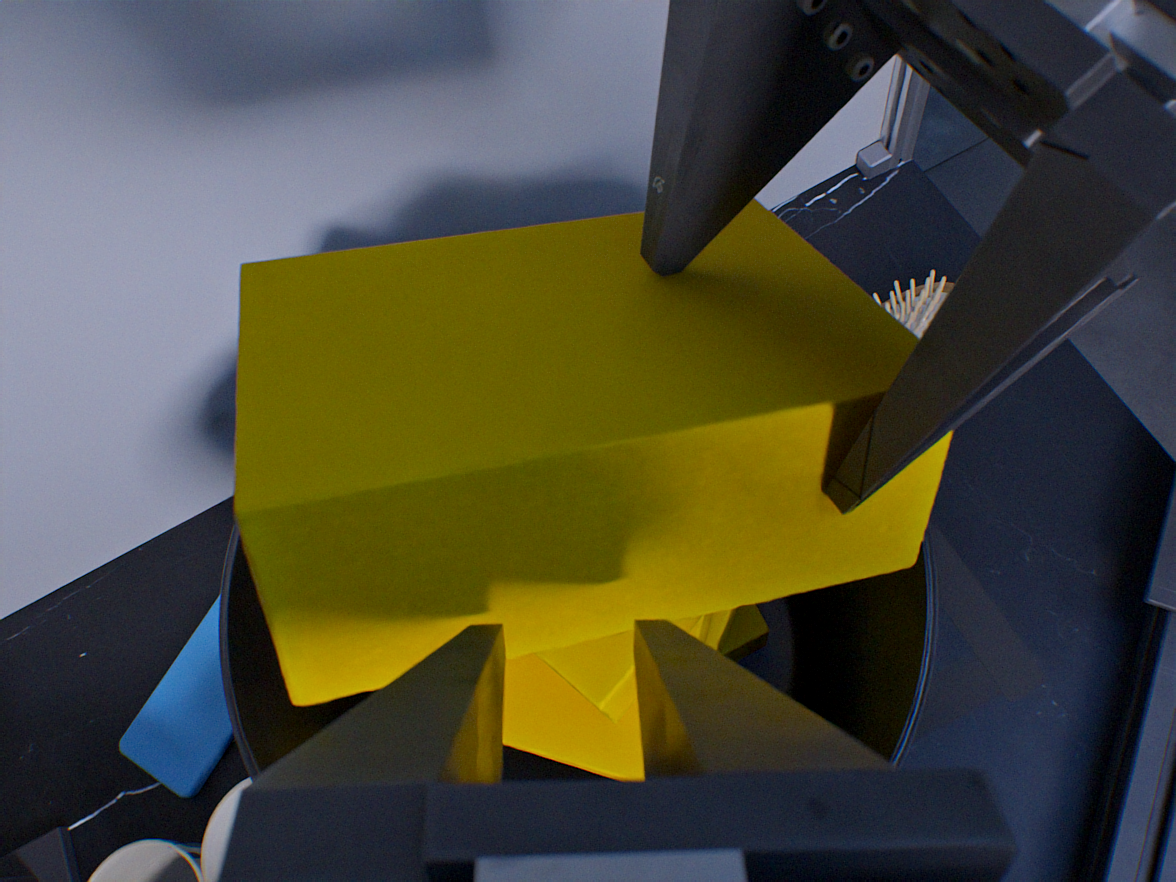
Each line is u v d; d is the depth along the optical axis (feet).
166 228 1.600
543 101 1.763
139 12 1.278
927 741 1.932
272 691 1.521
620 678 1.164
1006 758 1.897
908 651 1.378
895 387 0.566
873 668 1.509
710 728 0.350
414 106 1.631
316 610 0.611
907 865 0.274
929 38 0.601
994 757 1.901
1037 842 1.835
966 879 0.281
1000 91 0.558
